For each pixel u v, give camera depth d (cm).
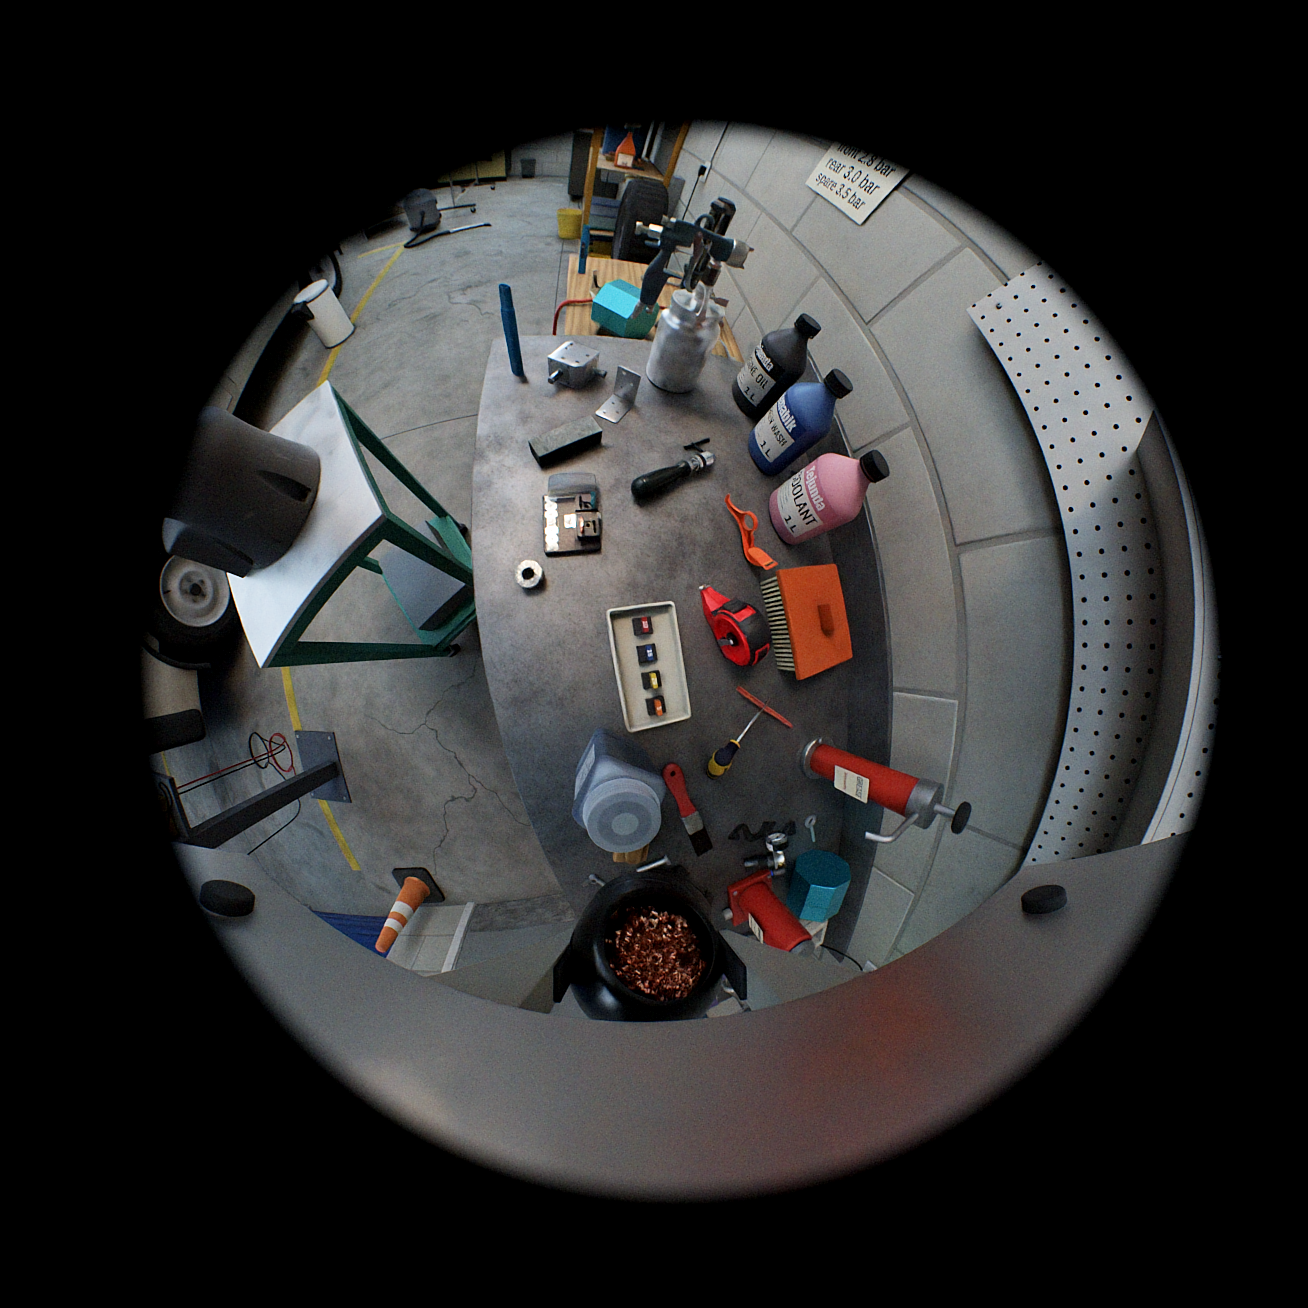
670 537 36.1
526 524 29.6
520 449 28.2
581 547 31.4
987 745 24.9
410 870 84.2
